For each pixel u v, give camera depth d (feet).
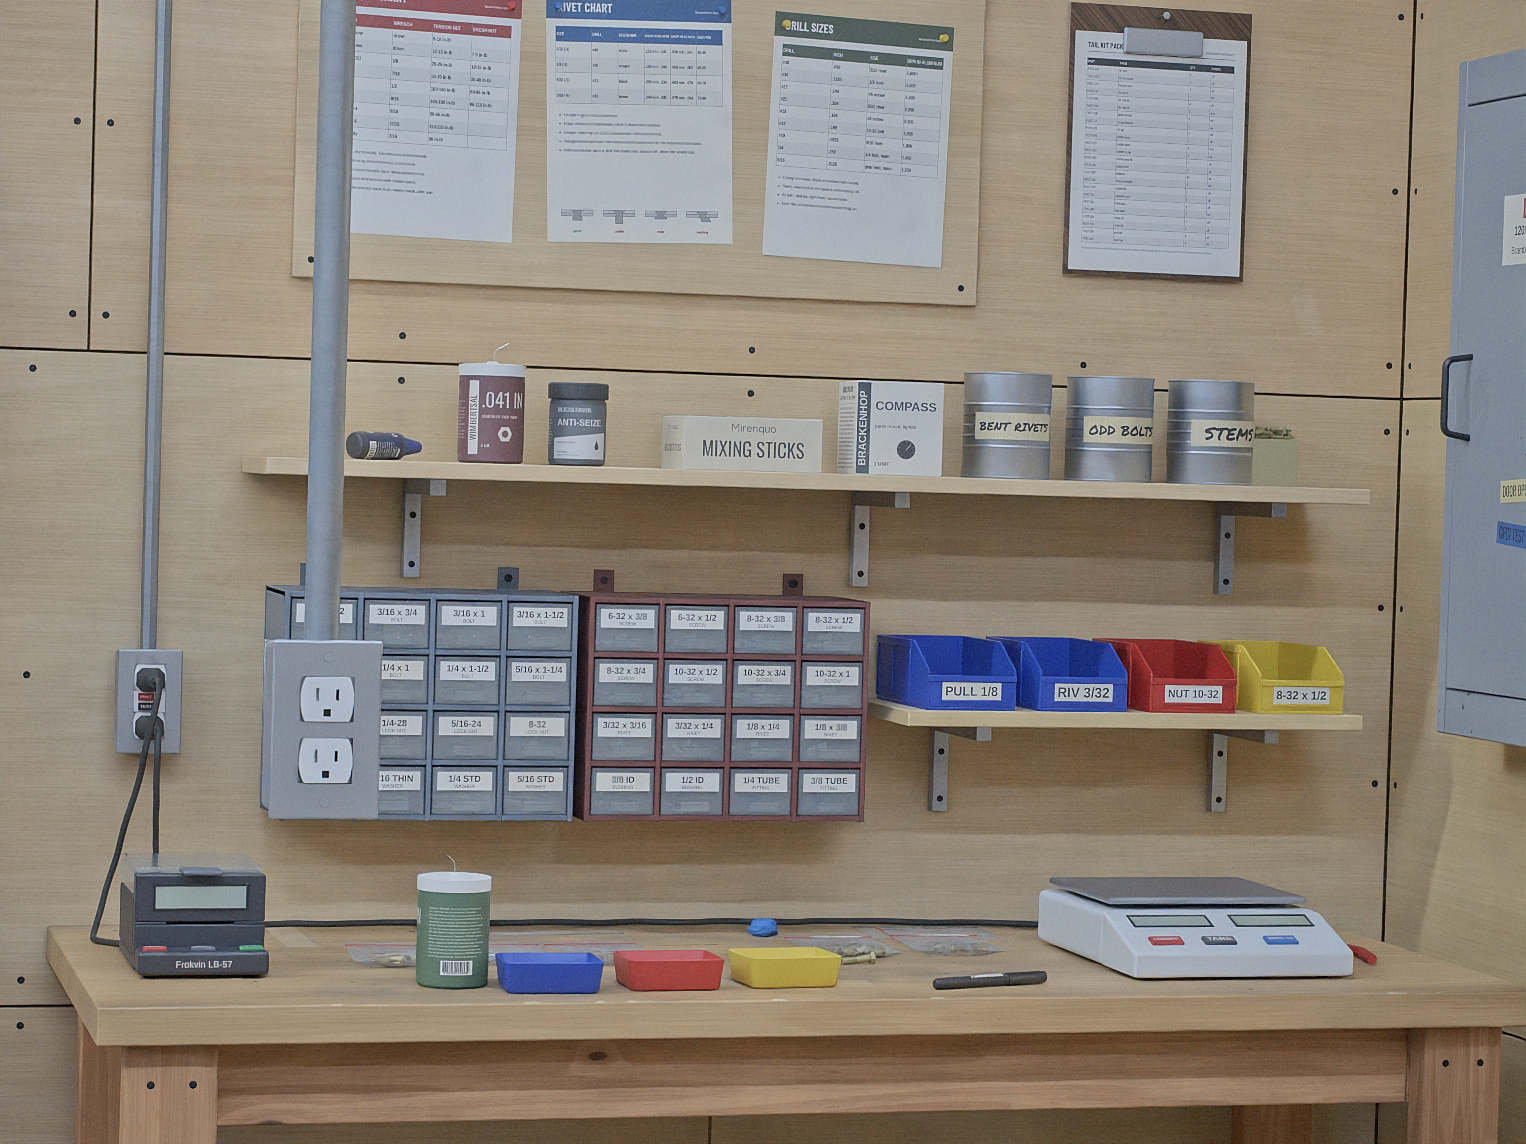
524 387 13.146
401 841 13.465
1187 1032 12.452
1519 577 12.821
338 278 7.617
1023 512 14.075
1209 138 14.186
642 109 13.576
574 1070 11.876
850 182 13.802
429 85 13.358
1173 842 14.292
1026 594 14.091
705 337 13.710
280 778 7.560
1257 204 14.292
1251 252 14.292
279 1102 11.619
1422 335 14.319
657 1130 13.764
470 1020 11.546
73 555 13.107
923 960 12.862
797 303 13.802
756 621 13.284
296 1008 11.395
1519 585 12.820
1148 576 14.224
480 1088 11.794
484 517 13.506
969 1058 12.242
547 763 13.097
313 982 11.884
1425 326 14.295
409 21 13.330
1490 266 13.085
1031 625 14.101
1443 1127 12.583
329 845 13.394
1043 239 14.058
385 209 13.331
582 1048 11.881
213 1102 11.434
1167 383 14.217
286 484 13.304
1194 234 14.185
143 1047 11.369
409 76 13.337
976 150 13.936
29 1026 13.119
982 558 14.037
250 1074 11.591
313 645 7.569
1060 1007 12.082
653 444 13.670
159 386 13.062
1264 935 12.727
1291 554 14.383
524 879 13.596
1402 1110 14.346
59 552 13.093
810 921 13.781
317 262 7.621
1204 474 13.759
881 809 13.963
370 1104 11.699
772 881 13.856
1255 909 12.958
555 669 13.088
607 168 13.548
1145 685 13.600
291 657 7.557
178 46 13.143
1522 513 12.810
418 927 11.876
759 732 13.301
